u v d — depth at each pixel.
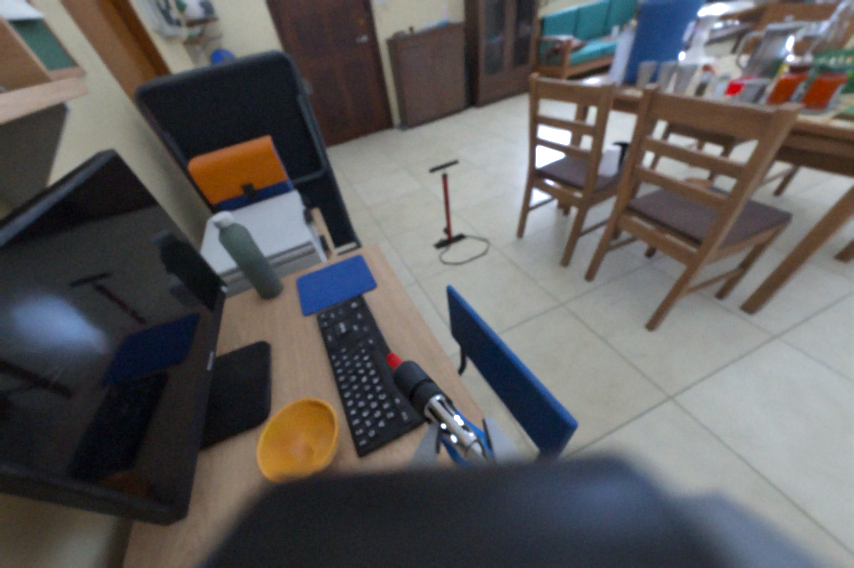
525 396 0.505
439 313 1.672
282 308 0.759
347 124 4.044
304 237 0.883
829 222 1.038
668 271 1.612
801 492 0.918
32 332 0.280
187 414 0.434
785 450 0.995
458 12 3.759
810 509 0.889
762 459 0.989
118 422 0.330
